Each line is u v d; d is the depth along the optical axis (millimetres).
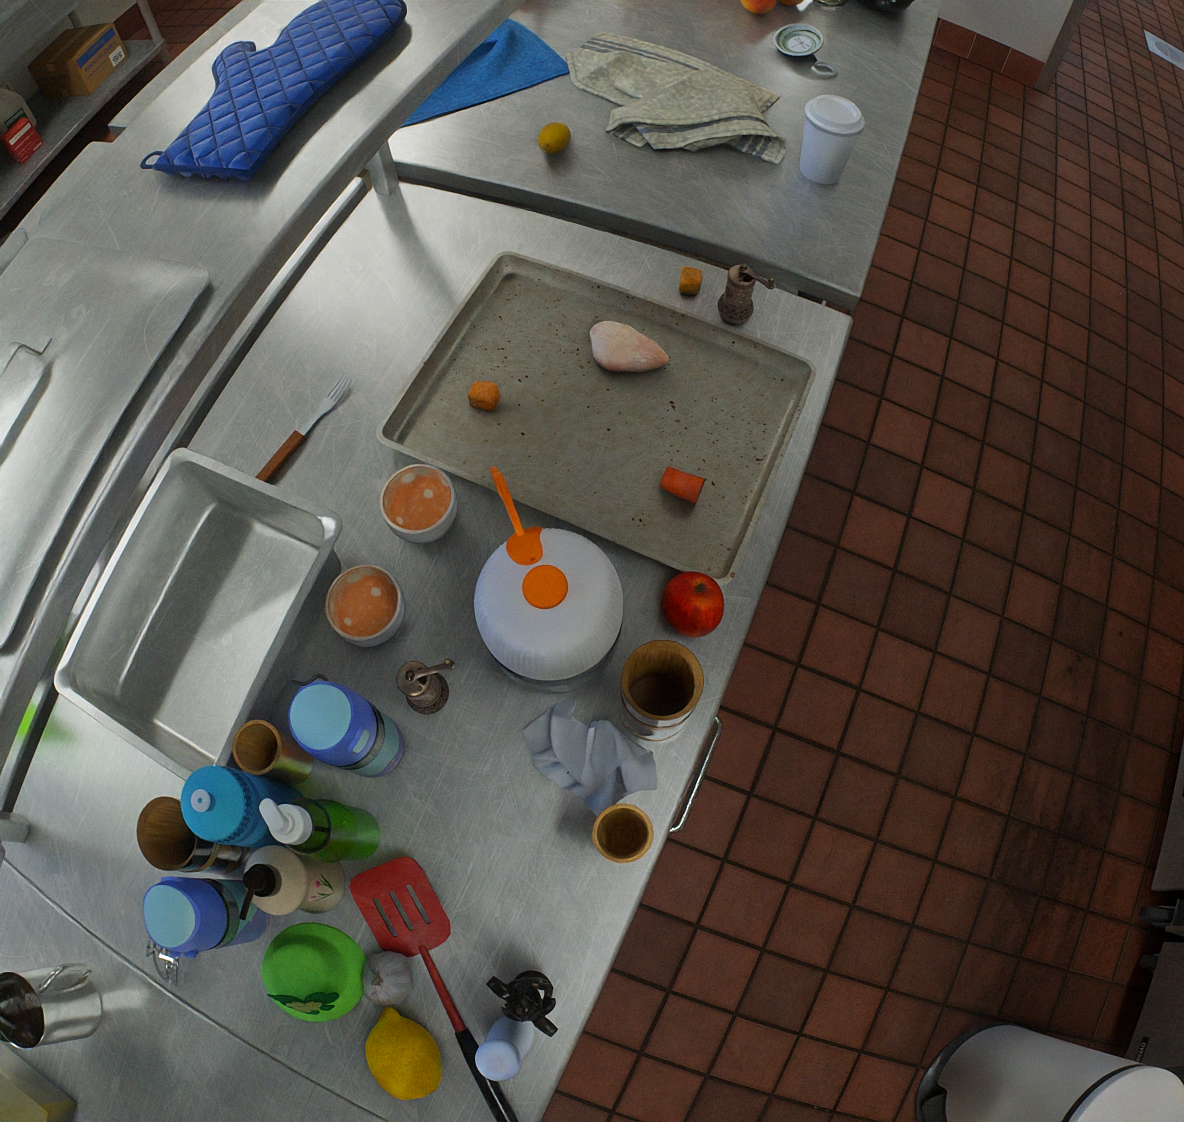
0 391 485
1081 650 1807
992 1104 1186
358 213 1097
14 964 721
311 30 603
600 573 740
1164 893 1585
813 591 1853
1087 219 2340
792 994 1546
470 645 876
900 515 1922
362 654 871
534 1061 726
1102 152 2502
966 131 2469
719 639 881
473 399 952
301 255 1070
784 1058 1495
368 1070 715
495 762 834
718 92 1140
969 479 1960
